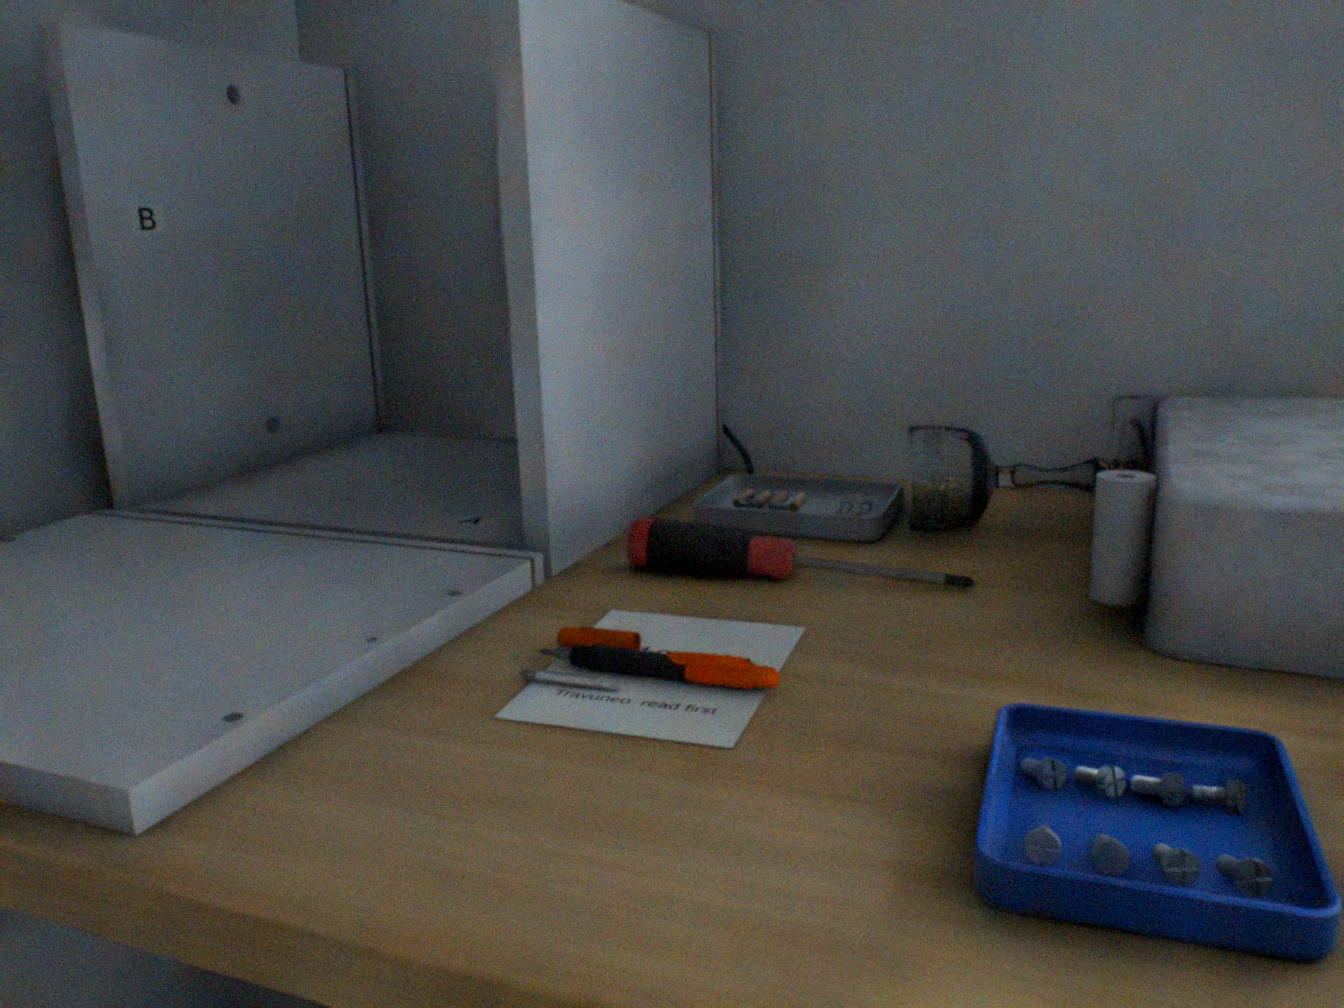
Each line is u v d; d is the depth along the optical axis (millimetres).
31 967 848
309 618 565
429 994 333
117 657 521
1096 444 850
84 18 834
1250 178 769
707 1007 305
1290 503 493
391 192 1040
